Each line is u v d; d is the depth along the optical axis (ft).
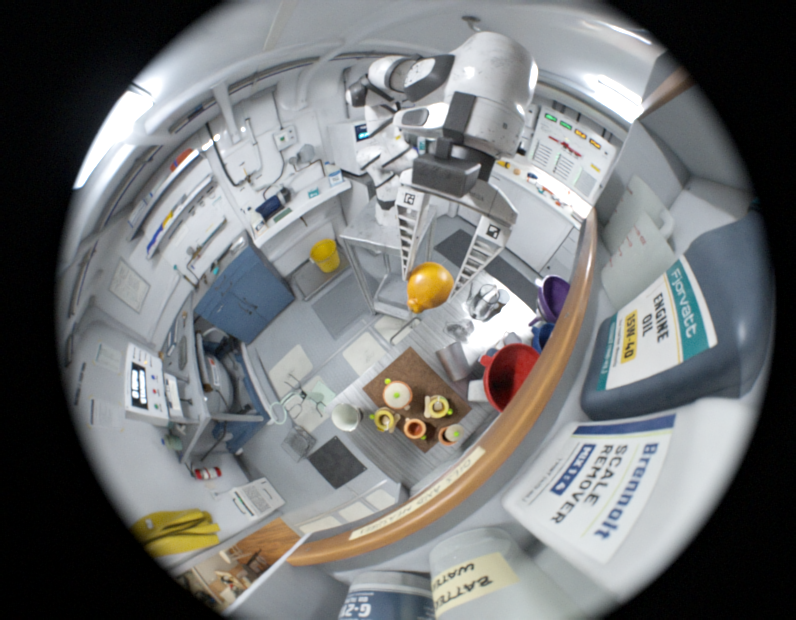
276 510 2.115
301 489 2.933
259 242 3.119
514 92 0.212
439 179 0.370
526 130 3.581
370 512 2.852
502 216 0.528
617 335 0.305
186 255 1.943
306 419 4.051
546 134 2.968
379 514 0.636
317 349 4.968
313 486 3.077
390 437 1.523
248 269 3.441
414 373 1.796
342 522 2.515
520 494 0.208
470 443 1.373
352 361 4.861
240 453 2.964
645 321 0.194
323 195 3.667
